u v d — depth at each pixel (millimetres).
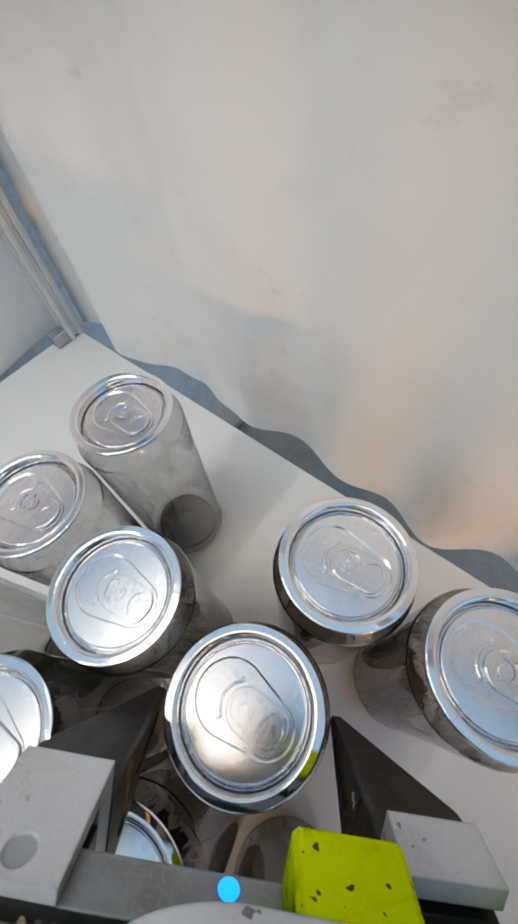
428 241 169
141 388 230
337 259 206
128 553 178
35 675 150
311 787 259
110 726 122
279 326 291
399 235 172
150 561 175
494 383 191
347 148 162
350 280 206
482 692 141
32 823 78
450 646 149
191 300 325
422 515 315
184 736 141
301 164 191
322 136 171
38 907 69
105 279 389
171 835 124
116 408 222
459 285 176
